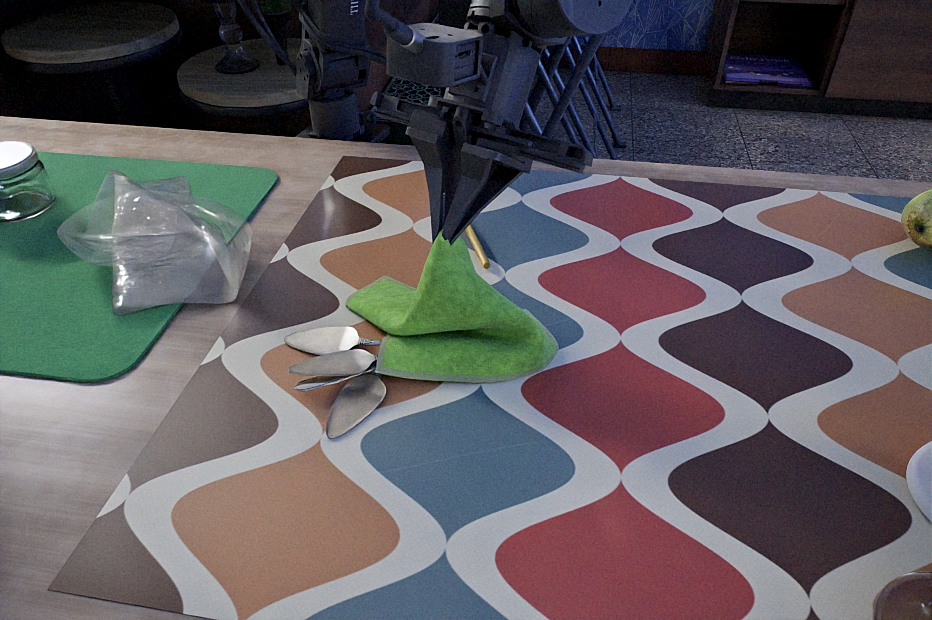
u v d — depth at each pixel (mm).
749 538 403
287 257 632
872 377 505
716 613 368
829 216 680
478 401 490
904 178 2268
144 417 482
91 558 397
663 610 370
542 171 758
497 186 501
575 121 1887
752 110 2706
